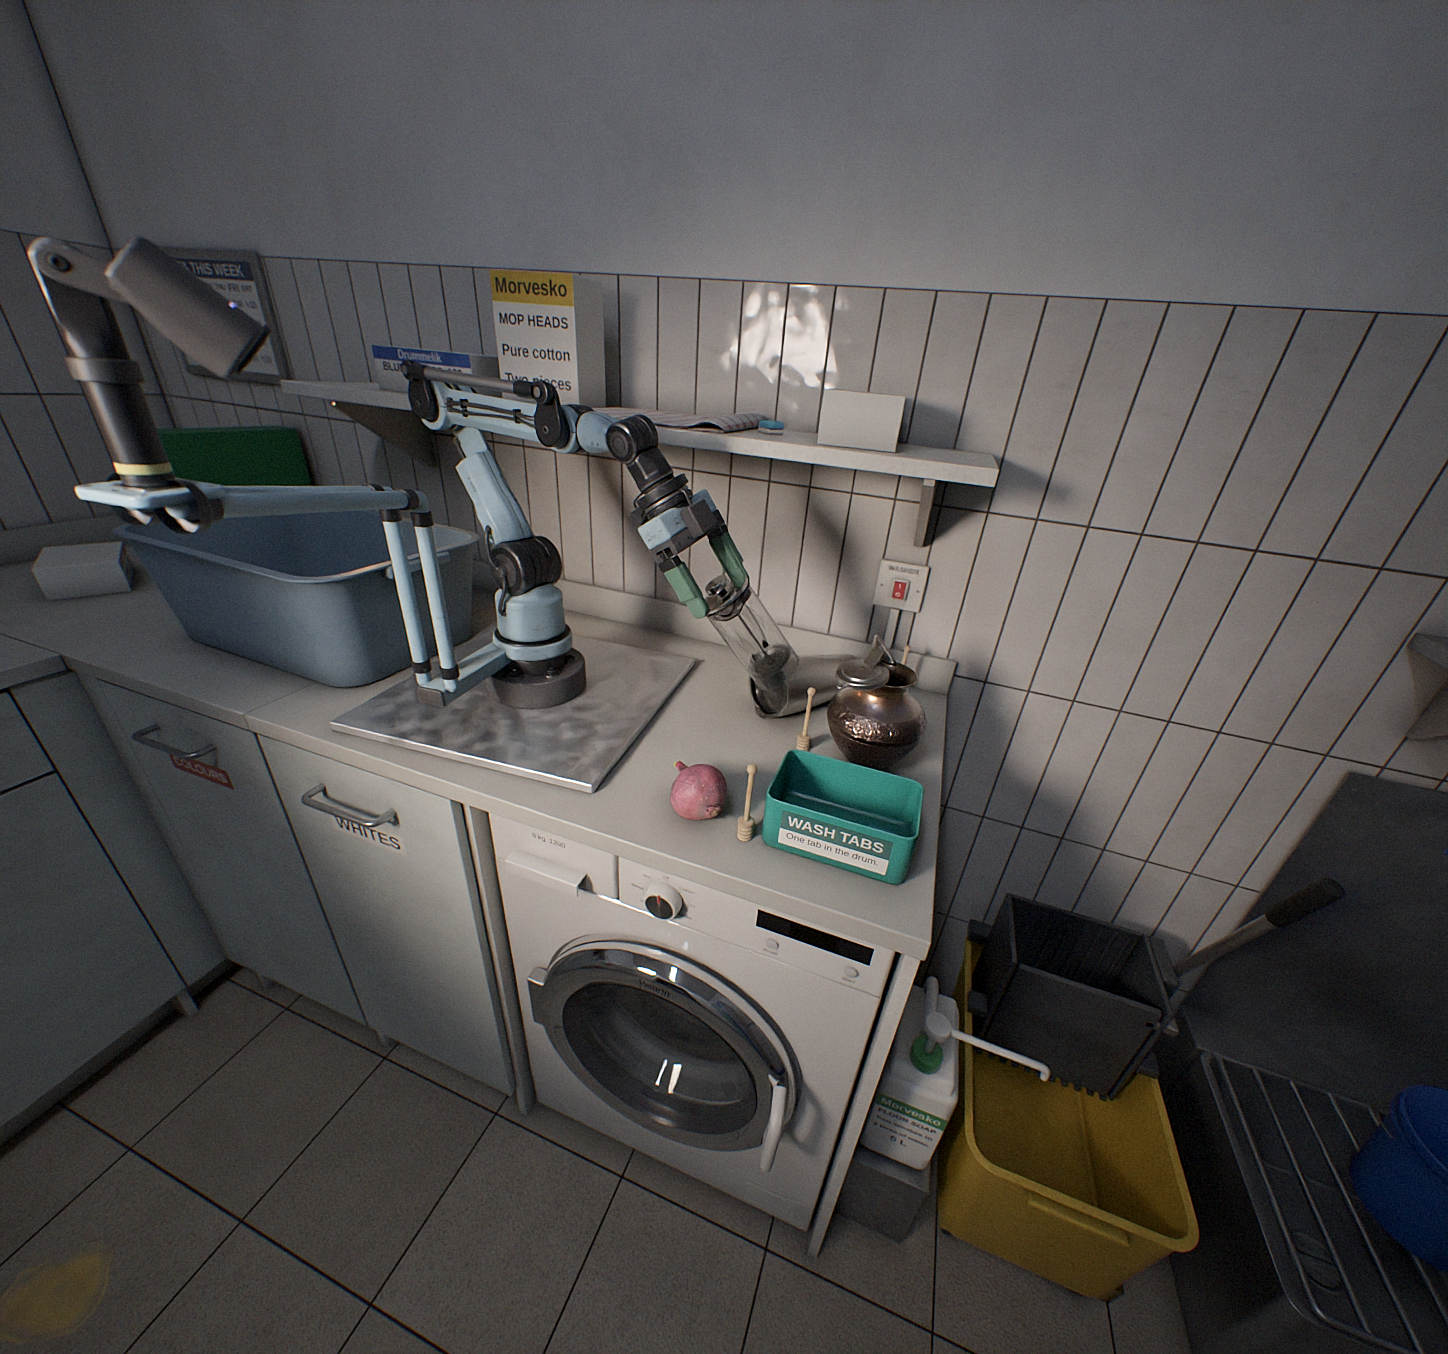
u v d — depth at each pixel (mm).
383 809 852
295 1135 1146
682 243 941
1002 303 836
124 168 1229
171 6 1051
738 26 804
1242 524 853
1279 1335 849
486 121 960
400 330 1174
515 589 849
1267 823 1022
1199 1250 1018
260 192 1149
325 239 1145
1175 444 839
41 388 1277
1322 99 663
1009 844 1213
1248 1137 1003
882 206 836
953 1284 1035
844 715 813
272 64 1035
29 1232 994
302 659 928
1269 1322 857
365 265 1139
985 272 829
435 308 1128
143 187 1233
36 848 996
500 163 980
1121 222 761
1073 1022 1038
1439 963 1021
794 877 666
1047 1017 1053
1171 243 753
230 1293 951
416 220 1069
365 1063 1271
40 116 1194
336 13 965
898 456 755
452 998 1044
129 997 1180
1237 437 813
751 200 885
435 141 1000
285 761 886
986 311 847
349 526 1196
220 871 1147
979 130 768
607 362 1062
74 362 362
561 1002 918
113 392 375
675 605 1219
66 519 1359
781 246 897
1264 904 1080
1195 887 1117
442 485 1305
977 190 794
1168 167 725
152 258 352
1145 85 703
